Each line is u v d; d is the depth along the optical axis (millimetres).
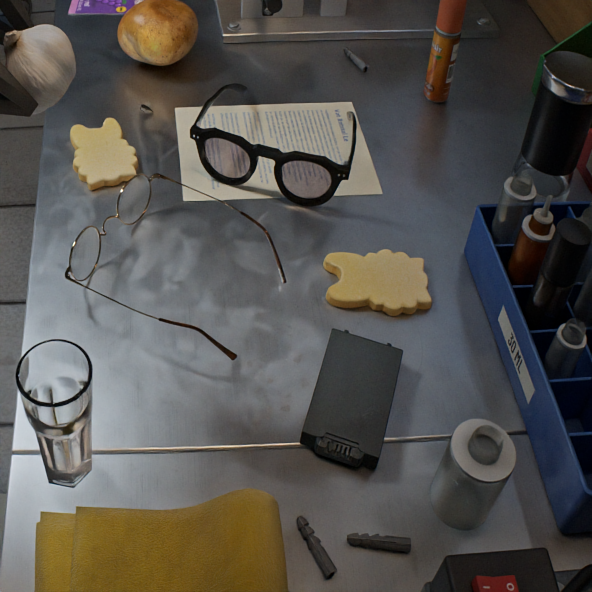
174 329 596
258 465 510
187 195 690
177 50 790
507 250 546
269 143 722
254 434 526
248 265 628
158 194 698
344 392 519
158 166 722
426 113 723
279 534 453
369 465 491
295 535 472
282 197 672
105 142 742
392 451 499
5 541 501
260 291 608
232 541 444
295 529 475
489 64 764
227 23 852
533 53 768
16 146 2195
